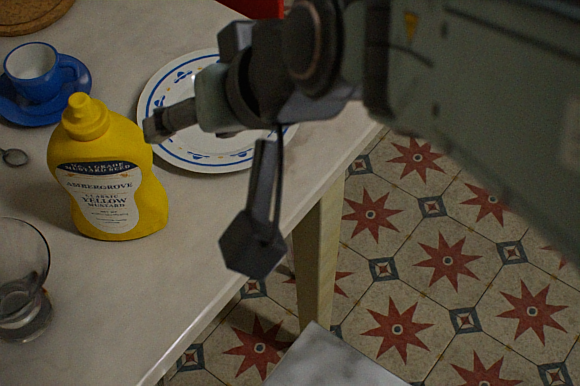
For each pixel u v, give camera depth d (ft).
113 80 2.987
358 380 2.177
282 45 1.000
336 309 5.131
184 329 2.370
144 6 3.229
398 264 5.318
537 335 4.988
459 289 5.195
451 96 0.638
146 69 3.017
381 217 5.545
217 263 2.503
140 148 2.239
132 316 2.400
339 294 5.195
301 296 4.129
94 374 2.293
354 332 5.032
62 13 3.189
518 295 5.158
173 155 2.697
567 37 0.460
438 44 0.664
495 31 0.554
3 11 3.184
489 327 5.029
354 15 0.890
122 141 2.194
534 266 5.282
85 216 2.453
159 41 3.106
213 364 4.928
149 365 2.305
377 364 2.203
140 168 2.280
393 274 5.273
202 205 2.636
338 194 3.341
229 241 1.196
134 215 2.450
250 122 1.228
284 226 2.592
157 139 1.546
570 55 0.456
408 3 0.745
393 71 0.777
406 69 0.756
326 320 4.397
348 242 5.430
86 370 2.301
